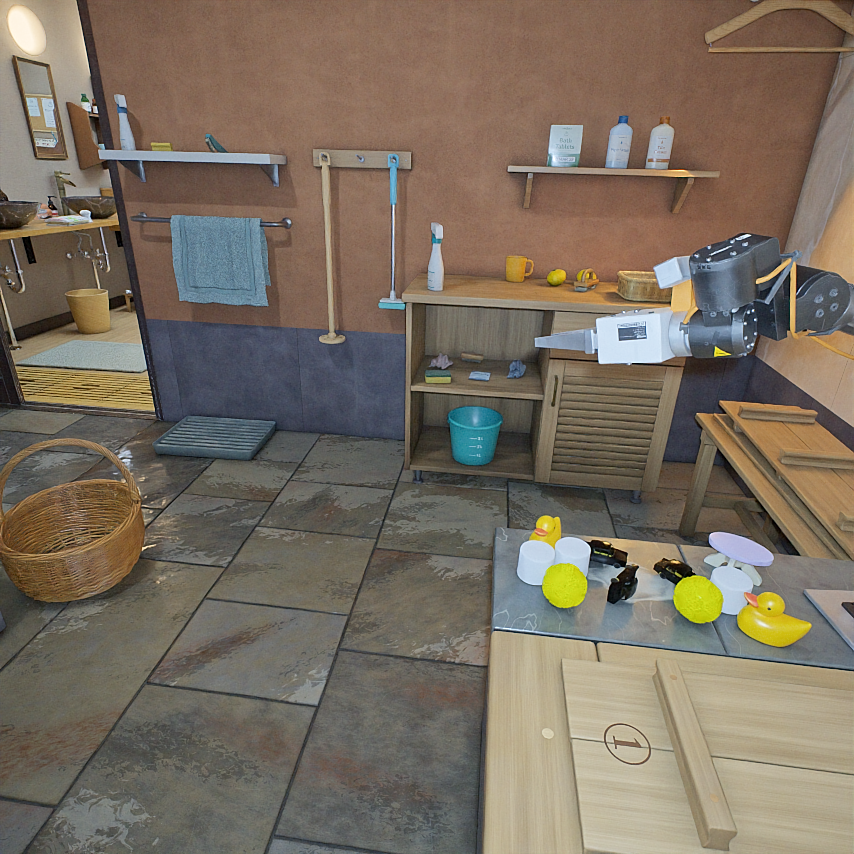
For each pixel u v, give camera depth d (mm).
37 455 2377
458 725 1269
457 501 2131
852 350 1638
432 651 1460
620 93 1942
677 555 1006
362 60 2001
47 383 3144
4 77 3614
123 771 1151
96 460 2349
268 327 2464
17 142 3747
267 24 1993
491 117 2022
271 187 2220
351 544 1870
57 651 1429
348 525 1970
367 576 1726
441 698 1332
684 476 2356
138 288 2463
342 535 1915
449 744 1226
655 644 813
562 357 1917
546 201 2112
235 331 2492
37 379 3204
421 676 1388
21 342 3836
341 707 1303
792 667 781
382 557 1812
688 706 663
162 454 2413
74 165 4256
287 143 2146
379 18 1942
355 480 2254
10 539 1643
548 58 1927
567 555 916
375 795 1120
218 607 1587
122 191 2302
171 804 1094
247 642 1472
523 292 1957
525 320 2291
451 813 1093
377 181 2160
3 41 3587
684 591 839
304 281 2359
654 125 1968
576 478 2099
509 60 1944
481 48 1940
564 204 2109
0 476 1540
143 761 1171
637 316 615
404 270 2286
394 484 2234
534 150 2048
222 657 1425
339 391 2548
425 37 1948
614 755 640
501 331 2322
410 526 1972
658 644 813
